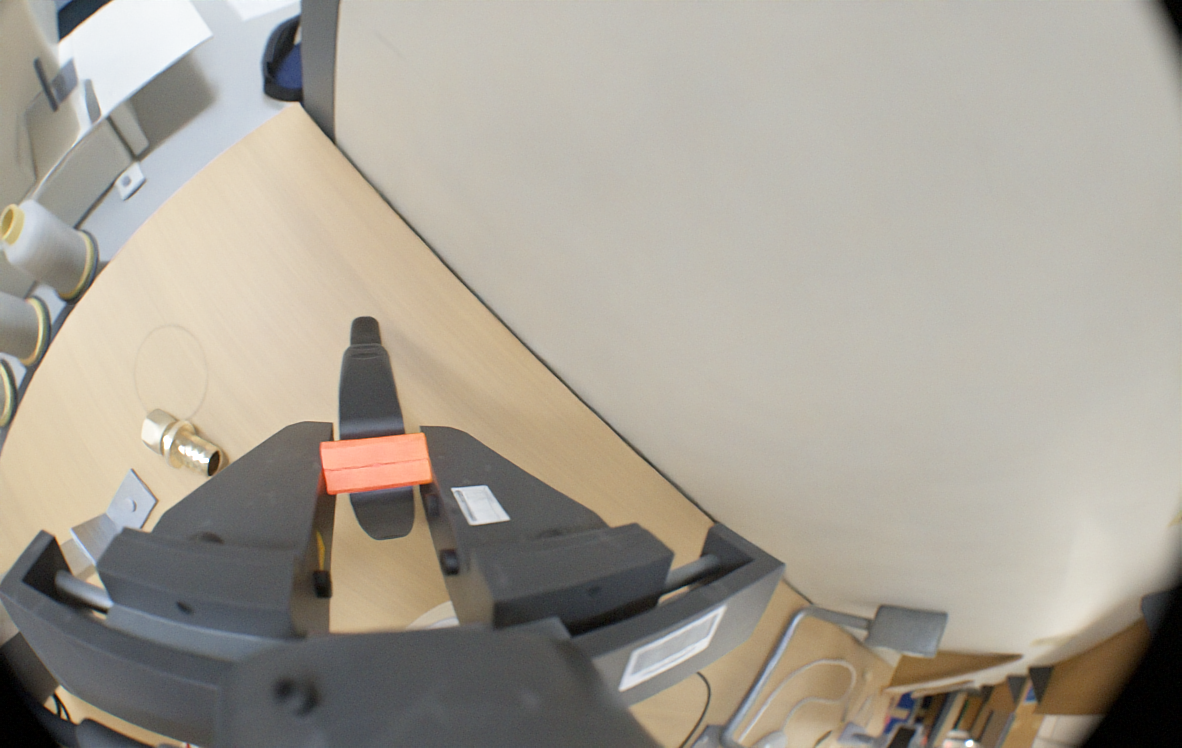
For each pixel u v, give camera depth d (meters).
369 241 0.234
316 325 0.208
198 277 0.170
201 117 0.272
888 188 0.074
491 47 0.114
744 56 0.075
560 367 0.281
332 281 0.218
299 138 0.217
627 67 0.096
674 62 0.087
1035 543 0.082
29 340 0.093
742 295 0.132
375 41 0.140
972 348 0.079
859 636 0.489
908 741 0.294
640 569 0.057
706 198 0.114
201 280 0.171
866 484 0.158
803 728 0.380
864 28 0.052
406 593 0.197
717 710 0.291
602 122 0.115
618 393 0.255
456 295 0.258
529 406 0.268
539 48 0.106
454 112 0.150
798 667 0.381
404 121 0.174
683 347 0.176
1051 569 0.072
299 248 0.209
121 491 0.109
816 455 0.170
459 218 0.213
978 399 0.085
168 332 0.154
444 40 0.121
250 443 0.172
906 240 0.078
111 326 0.128
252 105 0.308
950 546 0.139
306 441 0.089
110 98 0.143
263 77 0.290
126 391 0.129
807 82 0.070
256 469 0.068
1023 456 0.076
